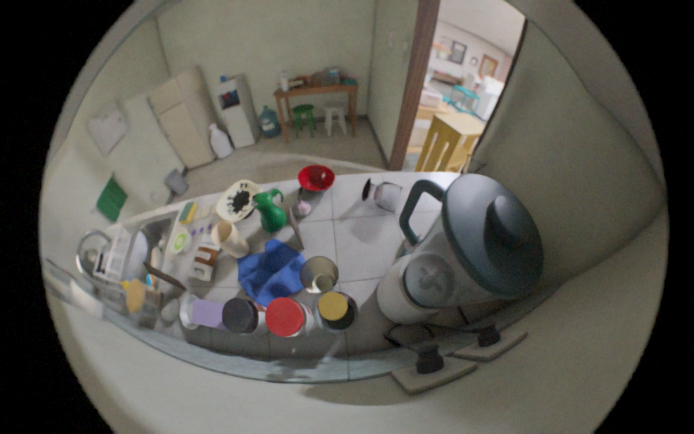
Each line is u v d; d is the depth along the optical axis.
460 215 0.139
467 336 0.268
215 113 1.877
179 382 0.085
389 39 1.074
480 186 0.161
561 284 0.247
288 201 0.594
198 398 0.073
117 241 0.438
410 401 0.106
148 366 0.075
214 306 0.332
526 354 0.093
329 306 0.182
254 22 0.933
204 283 0.426
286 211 0.573
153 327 0.302
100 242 0.456
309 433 0.067
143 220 0.523
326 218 0.563
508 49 2.649
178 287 0.402
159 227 0.568
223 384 0.131
